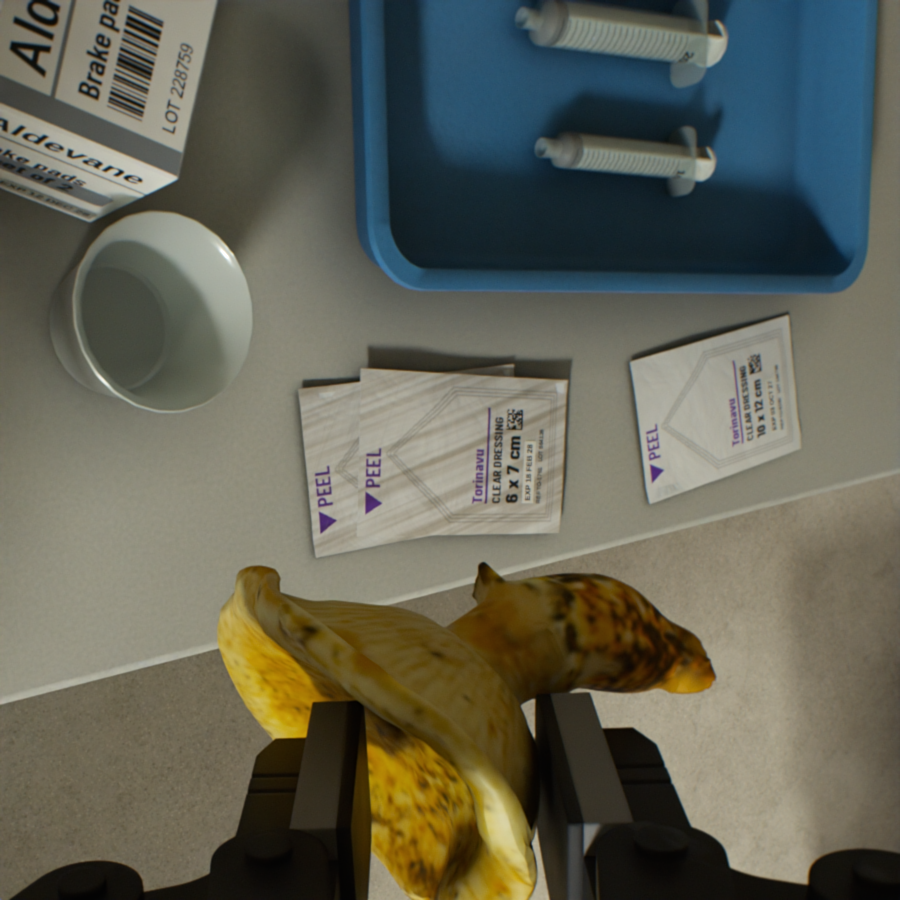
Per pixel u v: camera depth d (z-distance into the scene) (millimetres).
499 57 552
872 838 2247
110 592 504
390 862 181
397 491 556
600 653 161
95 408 490
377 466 549
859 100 623
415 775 170
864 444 713
